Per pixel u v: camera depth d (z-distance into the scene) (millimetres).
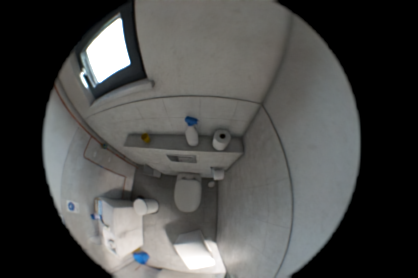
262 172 394
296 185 174
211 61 265
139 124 592
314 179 106
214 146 636
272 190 290
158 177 1601
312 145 132
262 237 217
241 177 648
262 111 408
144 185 1490
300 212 112
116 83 332
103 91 338
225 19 98
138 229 839
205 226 1162
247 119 524
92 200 423
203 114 517
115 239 304
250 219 384
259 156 440
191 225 1167
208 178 1630
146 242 834
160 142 663
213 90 387
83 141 450
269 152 356
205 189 1524
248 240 302
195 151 633
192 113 512
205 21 114
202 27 138
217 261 693
